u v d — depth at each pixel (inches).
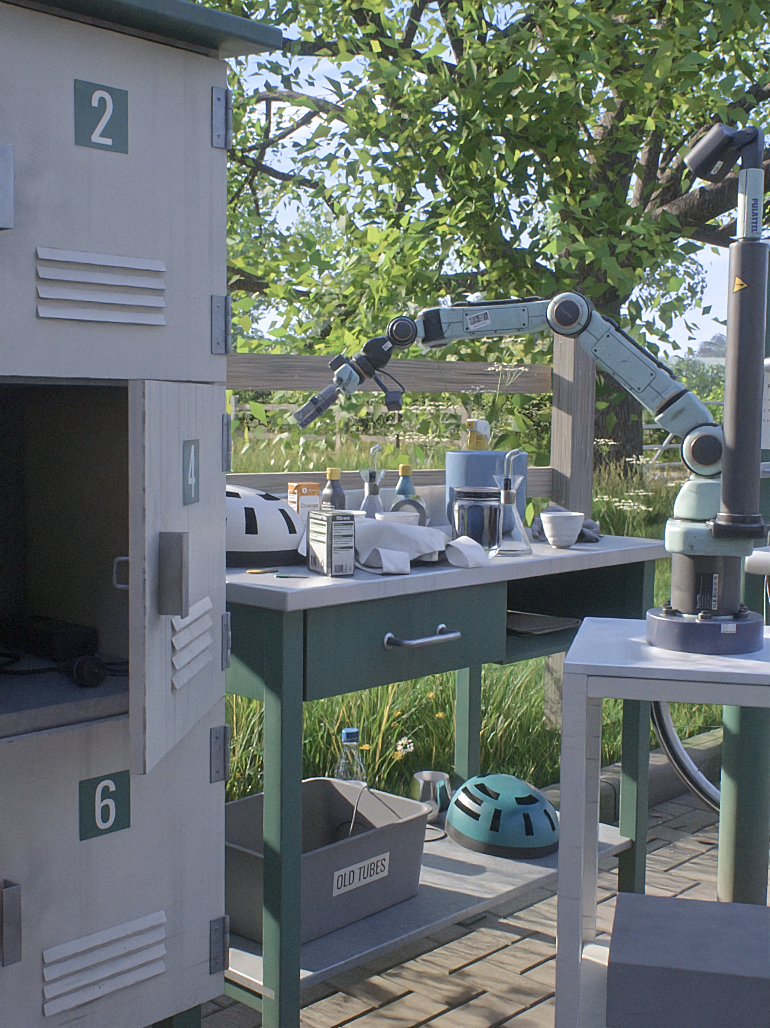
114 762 63.57
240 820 87.75
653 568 98.00
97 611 75.25
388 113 260.52
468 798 98.83
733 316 70.08
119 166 61.51
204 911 68.46
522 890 89.17
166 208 63.67
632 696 69.76
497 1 294.38
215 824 68.63
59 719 62.14
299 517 81.50
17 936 58.73
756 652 73.89
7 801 59.33
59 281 59.53
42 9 58.98
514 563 83.49
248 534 78.63
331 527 74.35
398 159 265.66
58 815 61.40
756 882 104.03
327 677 73.35
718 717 166.08
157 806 65.70
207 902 68.58
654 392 75.50
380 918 83.01
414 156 265.38
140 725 53.31
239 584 71.84
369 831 81.81
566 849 71.14
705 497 73.84
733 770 103.82
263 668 72.47
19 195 57.75
